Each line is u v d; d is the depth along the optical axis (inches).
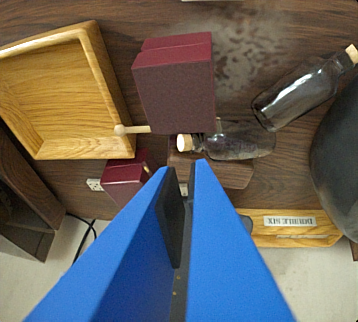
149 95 7.10
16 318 15.45
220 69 8.41
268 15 6.68
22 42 7.24
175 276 14.69
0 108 9.37
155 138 11.61
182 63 6.19
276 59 7.77
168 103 7.25
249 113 9.75
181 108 7.34
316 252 17.14
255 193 14.18
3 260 18.82
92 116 10.53
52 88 9.51
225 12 6.83
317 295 15.05
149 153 12.21
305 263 16.74
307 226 14.22
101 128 11.06
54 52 8.18
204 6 6.78
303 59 7.58
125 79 9.22
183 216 3.15
